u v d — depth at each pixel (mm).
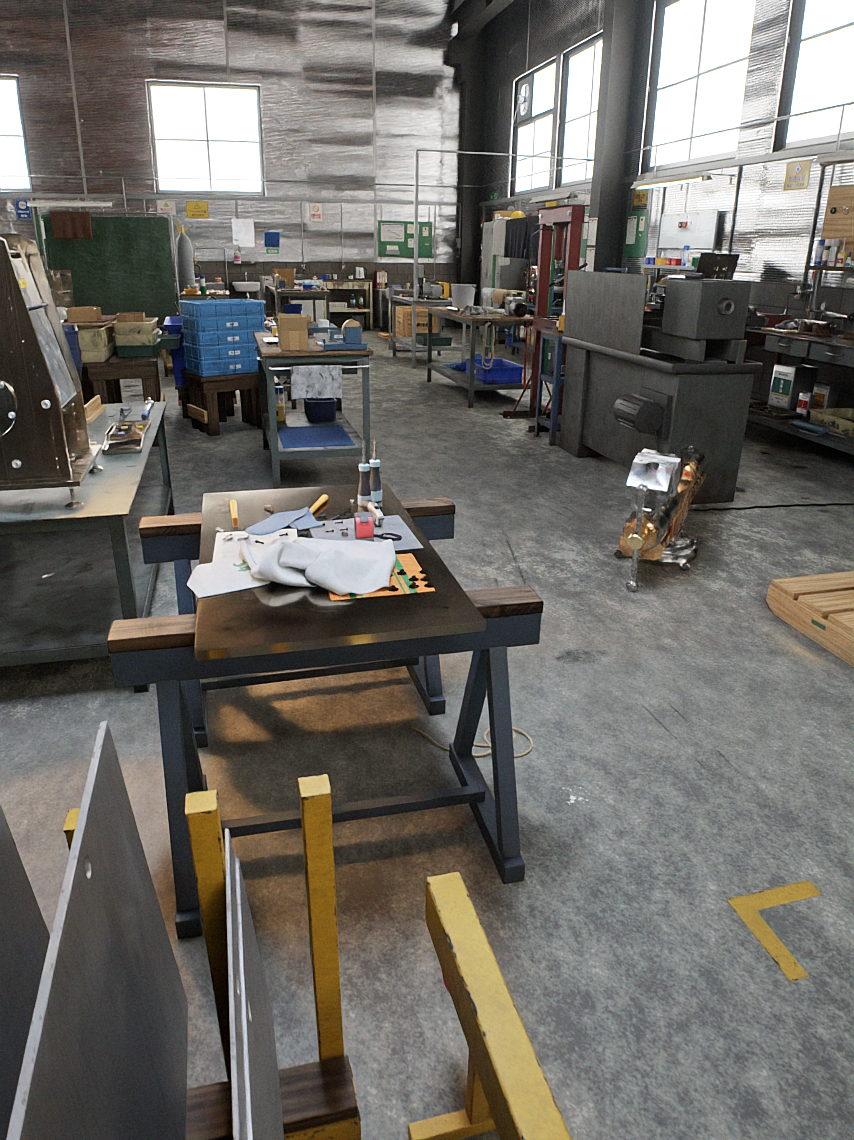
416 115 13392
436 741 2265
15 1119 581
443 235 14293
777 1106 1274
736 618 3068
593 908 1686
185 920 1571
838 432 5476
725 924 1644
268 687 2527
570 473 5063
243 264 13608
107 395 5411
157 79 12202
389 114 13278
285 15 12312
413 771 2131
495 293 7847
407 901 1698
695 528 4082
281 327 4203
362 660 1672
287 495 2349
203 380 5704
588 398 5256
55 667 2617
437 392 7905
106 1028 843
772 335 5787
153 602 3117
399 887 1736
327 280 13618
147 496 3833
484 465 5214
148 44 11984
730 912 1676
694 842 1882
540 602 1719
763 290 6874
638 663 2717
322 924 1151
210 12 12032
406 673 2628
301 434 4844
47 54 11685
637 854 1842
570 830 1919
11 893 1024
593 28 9398
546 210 6038
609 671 2662
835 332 5710
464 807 1995
